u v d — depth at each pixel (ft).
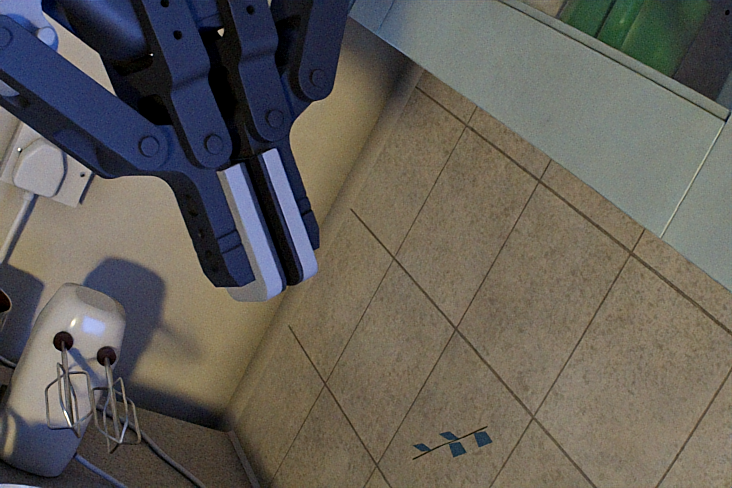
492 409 3.145
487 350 3.251
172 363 4.441
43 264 4.088
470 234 3.508
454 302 3.464
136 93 1.002
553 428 2.909
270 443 4.139
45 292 4.135
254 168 1.026
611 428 2.732
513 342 3.164
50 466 3.432
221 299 4.401
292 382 4.147
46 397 3.015
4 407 3.395
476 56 1.863
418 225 3.775
